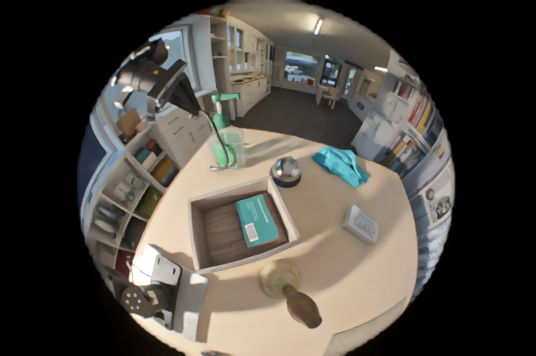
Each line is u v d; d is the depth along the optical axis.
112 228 0.472
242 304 0.143
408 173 0.656
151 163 0.902
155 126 0.766
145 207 0.842
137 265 0.140
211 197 0.207
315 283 0.166
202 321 0.107
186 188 0.275
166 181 1.146
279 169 0.266
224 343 0.080
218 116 0.190
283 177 0.267
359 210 0.225
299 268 0.185
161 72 0.085
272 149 0.369
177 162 1.240
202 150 0.361
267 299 0.151
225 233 0.214
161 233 0.201
